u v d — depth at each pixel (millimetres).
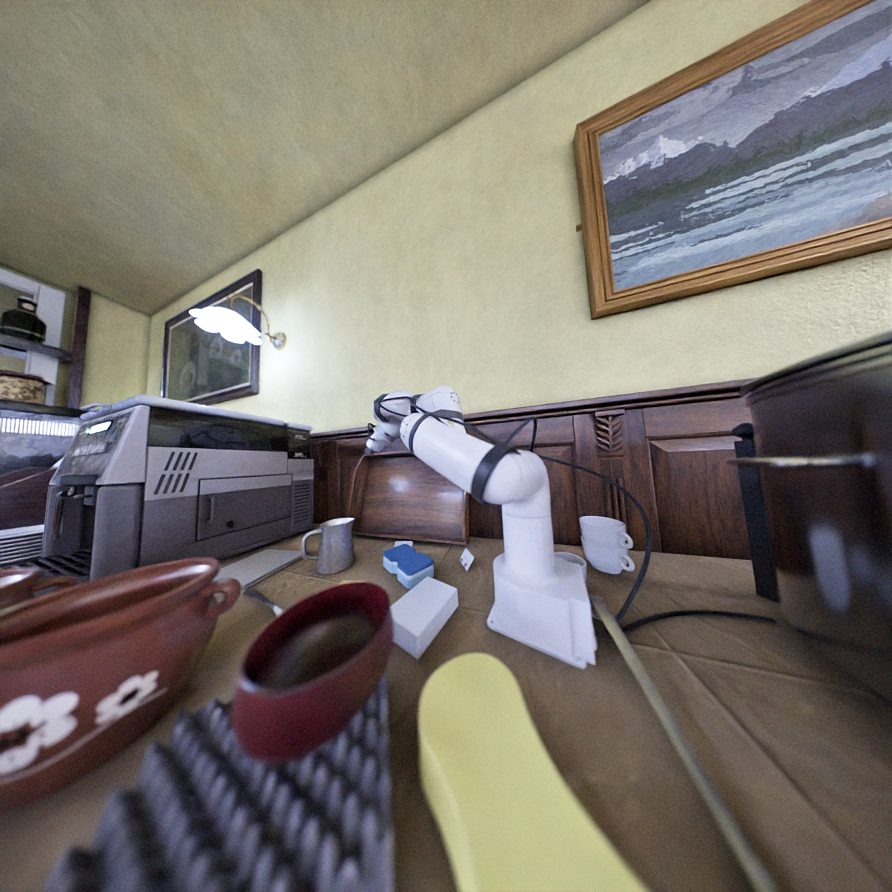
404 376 844
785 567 234
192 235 1178
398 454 741
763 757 156
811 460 181
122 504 393
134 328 1680
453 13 626
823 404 187
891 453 155
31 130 803
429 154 866
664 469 527
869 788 140
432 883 114
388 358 877
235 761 142
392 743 173
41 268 1328
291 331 1109
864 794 137
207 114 783
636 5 626
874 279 445
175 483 456
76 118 781
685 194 551
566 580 282
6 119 777
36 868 123
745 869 111
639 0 620
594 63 665
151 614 180
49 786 148
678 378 547
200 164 909
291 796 124
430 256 835
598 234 614
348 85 736
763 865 115
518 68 718
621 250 594
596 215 619
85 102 748
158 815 121
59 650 147
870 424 163
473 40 667
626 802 138
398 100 771
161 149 863
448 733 151
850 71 463
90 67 685
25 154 862
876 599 165
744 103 521
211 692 219
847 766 150
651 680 213
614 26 651
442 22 638
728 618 287
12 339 1223
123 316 1634
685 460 512
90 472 412
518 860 102
